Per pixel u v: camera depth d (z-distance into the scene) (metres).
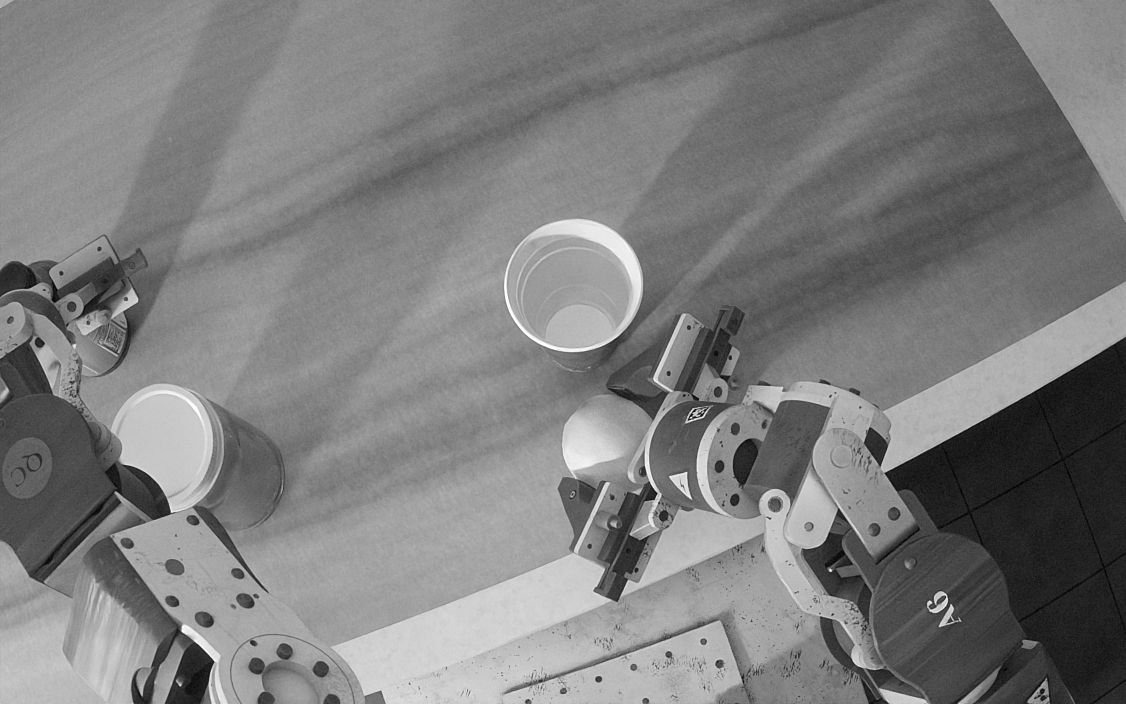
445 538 0.600
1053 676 0.342
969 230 0.649
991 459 1.340
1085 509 1.305
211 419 0.500
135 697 0.310
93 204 0.686
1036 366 0.617
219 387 0.636
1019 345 0.623
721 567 0.861
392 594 0.590
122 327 0.627
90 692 0.572
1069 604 1.262
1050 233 0.646
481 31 0.714
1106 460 1.326
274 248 0.666
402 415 0.626
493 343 0.638
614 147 0.678
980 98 0.682
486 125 0.688
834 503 0.368
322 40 0.720
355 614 0.587
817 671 0.825
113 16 0.745
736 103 0.686
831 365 0.624
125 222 0.680
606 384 0.584
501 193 0.671
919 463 1.345
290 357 0.641
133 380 0.641
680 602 0.853
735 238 0.654
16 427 0.328
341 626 0.585
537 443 0.617
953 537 0.354
